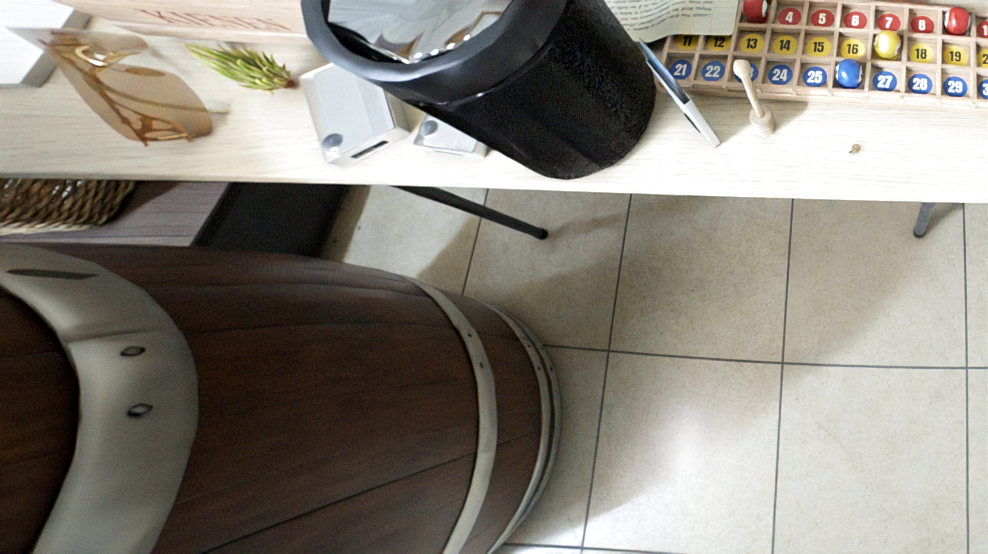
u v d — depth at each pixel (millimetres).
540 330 1106
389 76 264
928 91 453
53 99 475
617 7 502
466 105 298
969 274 1140
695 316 1117
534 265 1155
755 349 1093
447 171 448
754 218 1188
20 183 917
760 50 469
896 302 1123
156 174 452
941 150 448
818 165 445
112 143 460
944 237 1169
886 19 478
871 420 1043
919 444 1026
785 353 1090
